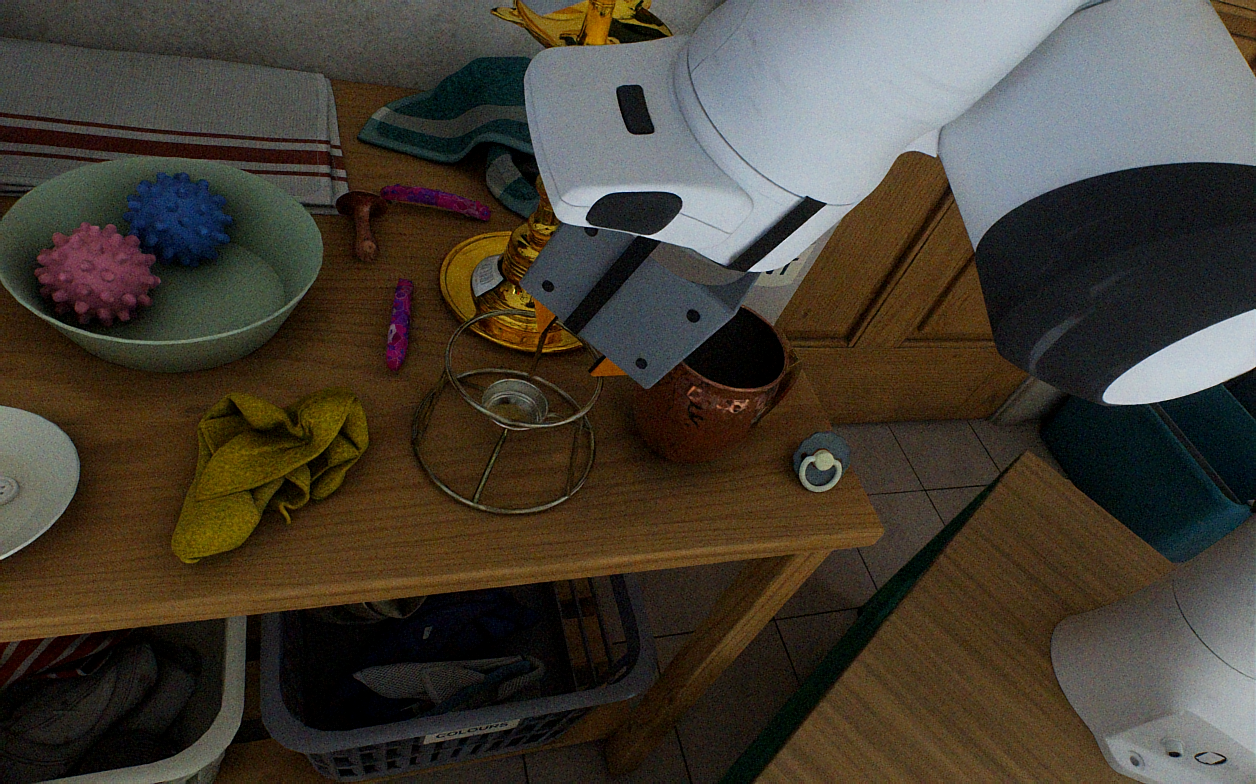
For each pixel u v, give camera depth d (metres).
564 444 0.550
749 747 0.936
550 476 0.529
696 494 0.554
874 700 0.695
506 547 0.486
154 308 0.521
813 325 1.276
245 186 0.563
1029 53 0.262
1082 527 0.917
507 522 0.497
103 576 0.409
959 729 0.700
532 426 0.457
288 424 0.455
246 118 0.673
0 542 0.401
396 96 0.769
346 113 0.728
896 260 1.222
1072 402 1.616
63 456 0.428
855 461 1.489
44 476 0.427
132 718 0.787
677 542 0.524
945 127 0.296
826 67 0.240
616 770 0.982
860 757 0.657
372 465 0.496
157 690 0.810
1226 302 0.224
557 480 0.529
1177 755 0.701
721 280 0.341
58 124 0.605
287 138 0.670
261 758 0.863
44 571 0.403
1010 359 0.283
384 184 0.678
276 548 0.445
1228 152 0.228
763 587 0.654
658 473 0.557
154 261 0.498
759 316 0.547
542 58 0.285
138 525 0.431
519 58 0.760
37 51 0.648
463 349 0.581
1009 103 0.265
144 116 0.638
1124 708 0.711
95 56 0.670
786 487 0.582
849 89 0.242
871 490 1.452
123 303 0.481
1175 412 1.661
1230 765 0.709
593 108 0.278
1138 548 0.921
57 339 0.492
